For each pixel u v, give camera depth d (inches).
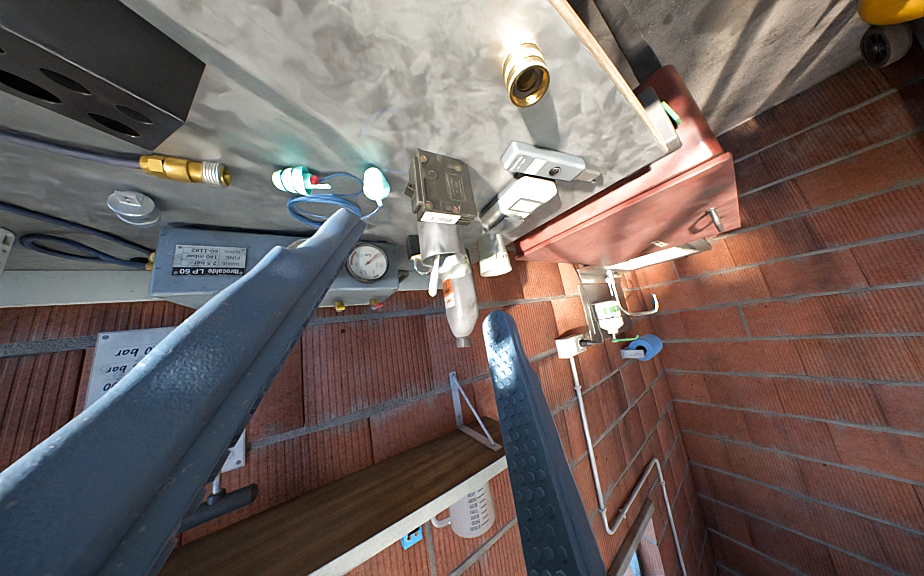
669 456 53.55
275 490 15.32
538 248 21.95
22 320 11.20
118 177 6.88
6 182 6.15
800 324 44.05
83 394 11.74
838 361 39.98
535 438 2.73
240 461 14.60
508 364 3.72
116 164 5.95
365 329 22.28
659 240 25.86
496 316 4.60
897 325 34.75
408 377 23.34
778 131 45.47
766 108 46.68
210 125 5.98
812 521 42.06
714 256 56.13
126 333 13.20
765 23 29.89
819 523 41.31
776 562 45.83
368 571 16.81
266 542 11.89
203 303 11.01
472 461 17.72
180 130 5.91
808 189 42.55
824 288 41.34
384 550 17.81
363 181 9.78
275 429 16.31
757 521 48.64
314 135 7.05
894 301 34.94
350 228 2.66
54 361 11.44
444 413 24.36
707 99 42.88
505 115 7.57
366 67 5.42
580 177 10.99
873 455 36.55
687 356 61.45
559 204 14.97
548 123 8.14
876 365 36.50
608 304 44.23
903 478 34.09
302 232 13.05
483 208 14.12
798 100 42.76
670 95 12.31
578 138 9.09
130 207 7.39
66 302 11.48
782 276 46.13
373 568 17.04
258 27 4.25
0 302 10.24
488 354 4.22
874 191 36.19
